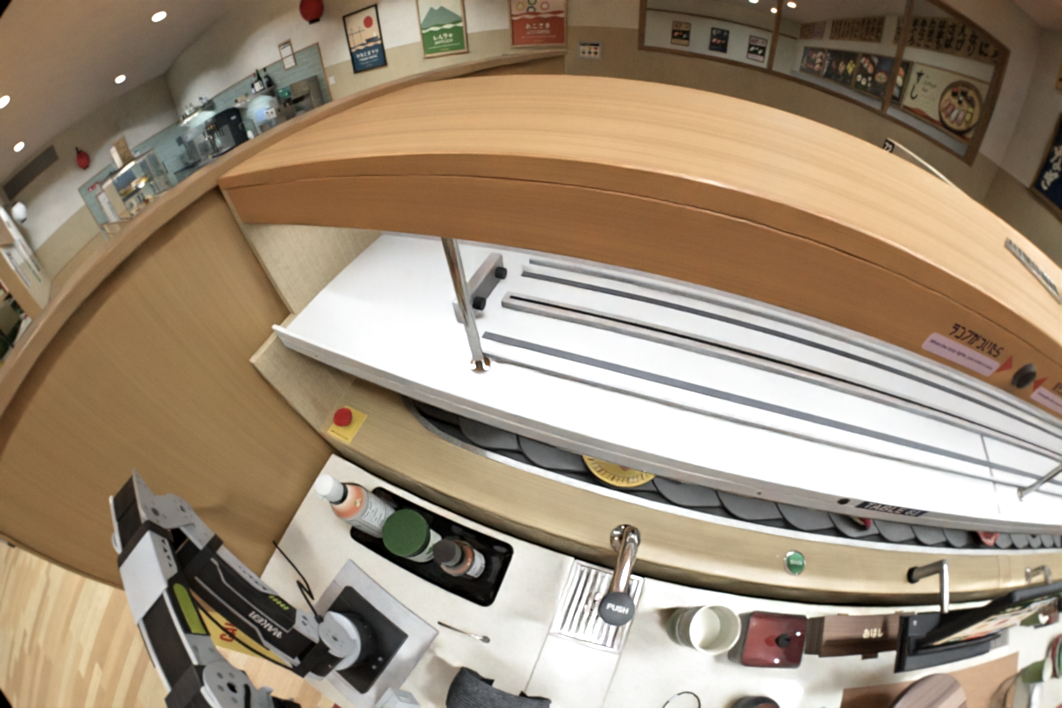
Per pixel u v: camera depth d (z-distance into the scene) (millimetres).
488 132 241
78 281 163
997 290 120
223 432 416
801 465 314
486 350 425
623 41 1856
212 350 381
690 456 313
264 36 2223
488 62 794
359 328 473
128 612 688
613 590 364
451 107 335
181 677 101
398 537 475
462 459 565
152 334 282
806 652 361
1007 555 256
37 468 114
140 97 2442
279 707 150
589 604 485
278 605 292
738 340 435
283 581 479
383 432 598
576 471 566
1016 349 117
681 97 383
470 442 613
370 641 396
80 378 184
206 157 3787
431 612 474
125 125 2403
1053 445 211
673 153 203
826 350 415
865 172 238
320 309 507
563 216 224
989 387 332
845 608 399
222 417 413
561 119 263
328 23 2109
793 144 262
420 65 2380
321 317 494
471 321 355
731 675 372
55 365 149
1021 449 241
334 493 413
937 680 166
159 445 303
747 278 206
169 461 319
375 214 277
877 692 263
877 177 235
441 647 435
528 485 534
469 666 416
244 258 402
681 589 485
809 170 208
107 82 1357
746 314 467
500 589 504
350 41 2255
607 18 1754
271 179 281
